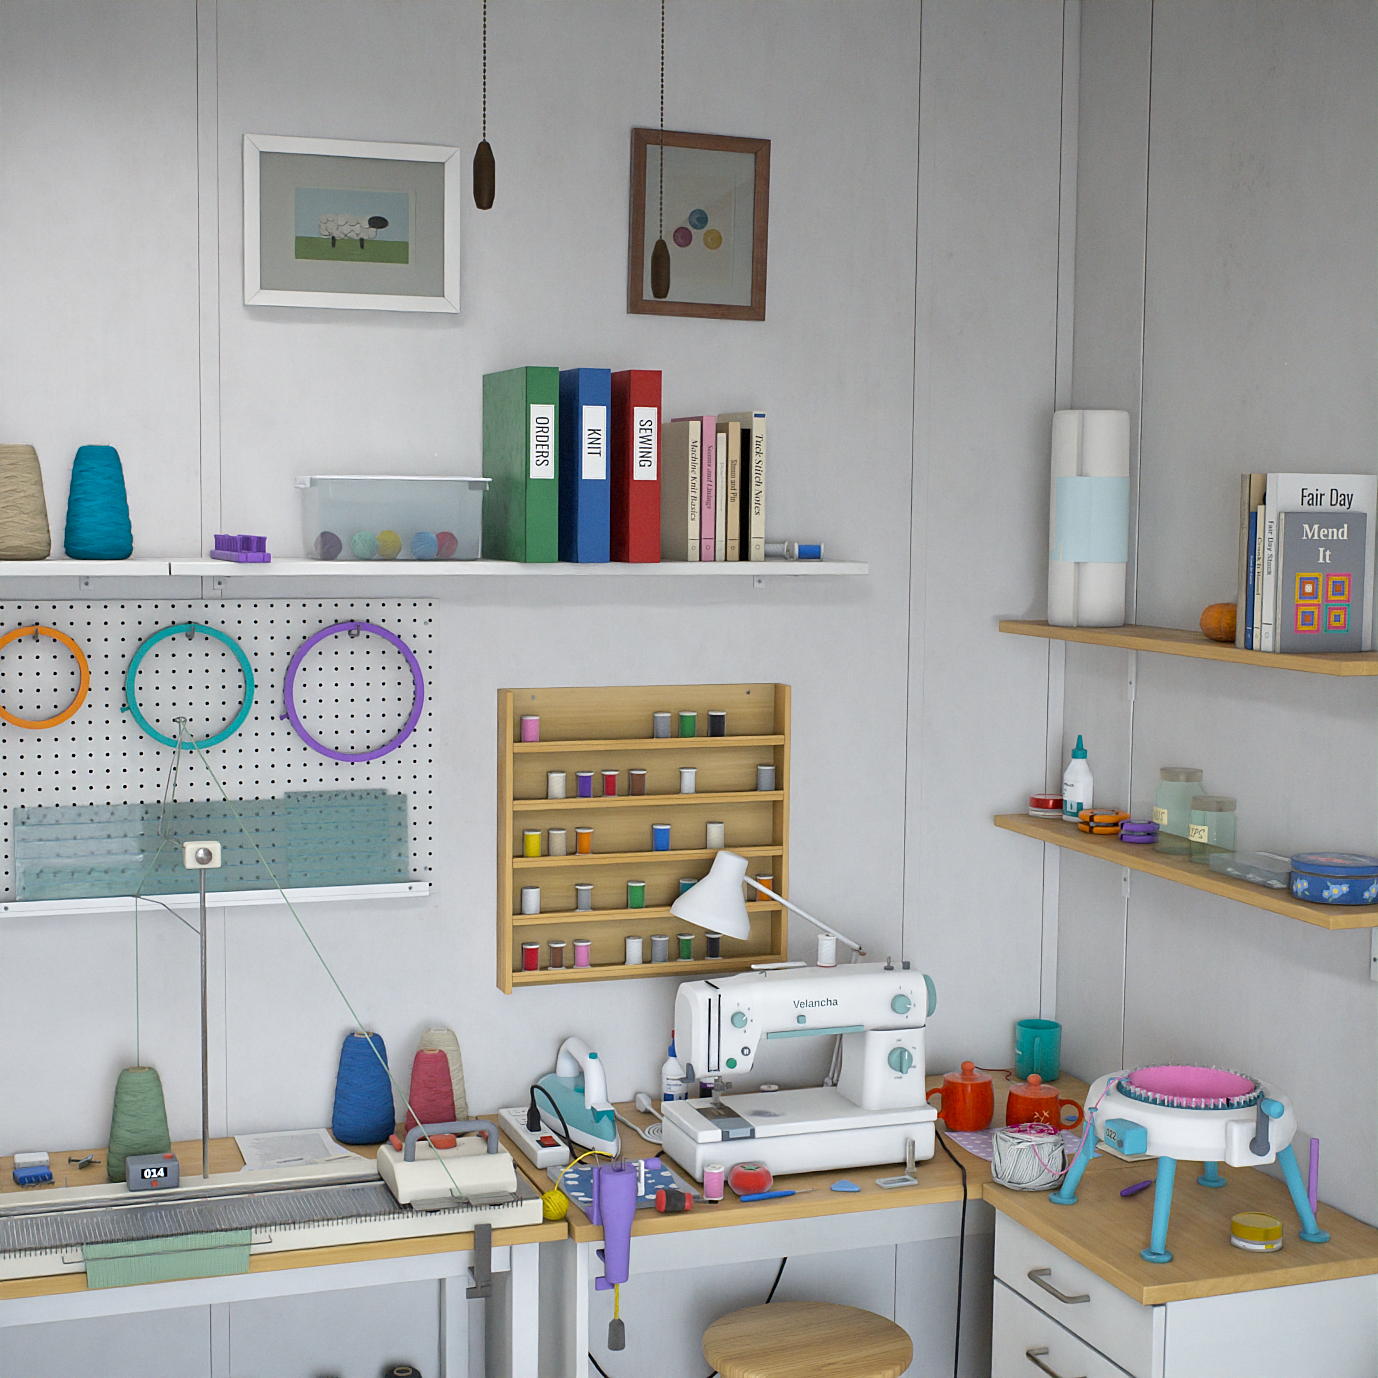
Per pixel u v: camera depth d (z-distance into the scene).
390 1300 3.578
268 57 3.336
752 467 3.460
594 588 3.590
